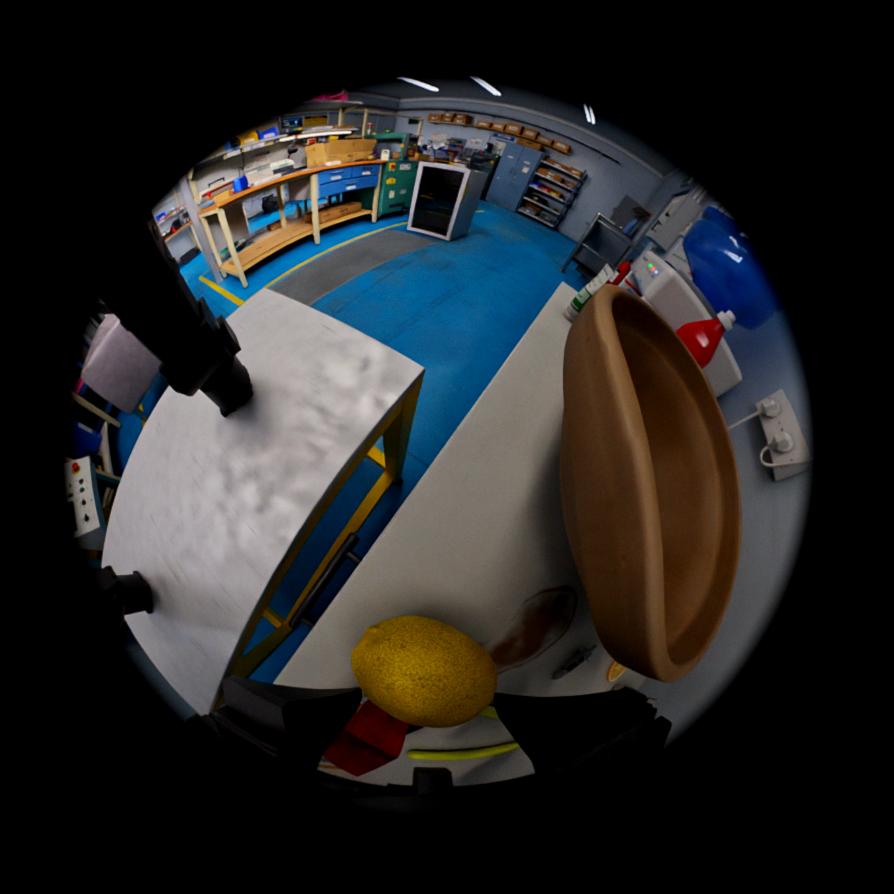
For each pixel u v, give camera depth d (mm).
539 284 1633
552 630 145
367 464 914
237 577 162
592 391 68
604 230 1527
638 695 82
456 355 1150
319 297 1133
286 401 233
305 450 223
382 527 855
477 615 142
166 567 123
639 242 1284
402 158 909
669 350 138
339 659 111
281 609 653
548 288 1647
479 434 183
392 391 260
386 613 132
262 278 1141
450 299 1294
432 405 1040
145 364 388
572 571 164
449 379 1097
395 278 1288
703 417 137
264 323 258
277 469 211
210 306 984
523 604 149
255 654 275
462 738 92
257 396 227
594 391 67
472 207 1366
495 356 1200
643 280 255
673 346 131
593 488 65
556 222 2677
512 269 1629
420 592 142
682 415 158
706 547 104
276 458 213
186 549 147
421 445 978
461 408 1062
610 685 122
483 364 1165
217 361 133
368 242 1437
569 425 82
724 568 71
